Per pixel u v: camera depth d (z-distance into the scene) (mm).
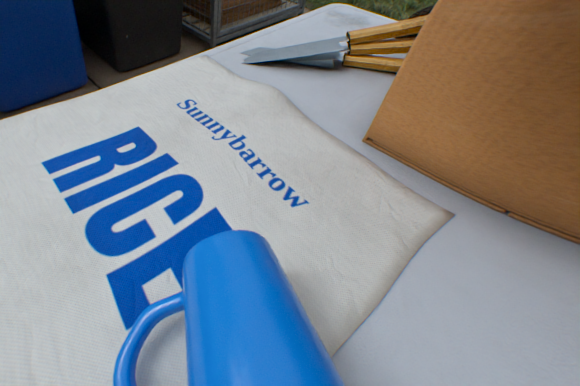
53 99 1682
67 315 252
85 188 337
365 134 425
